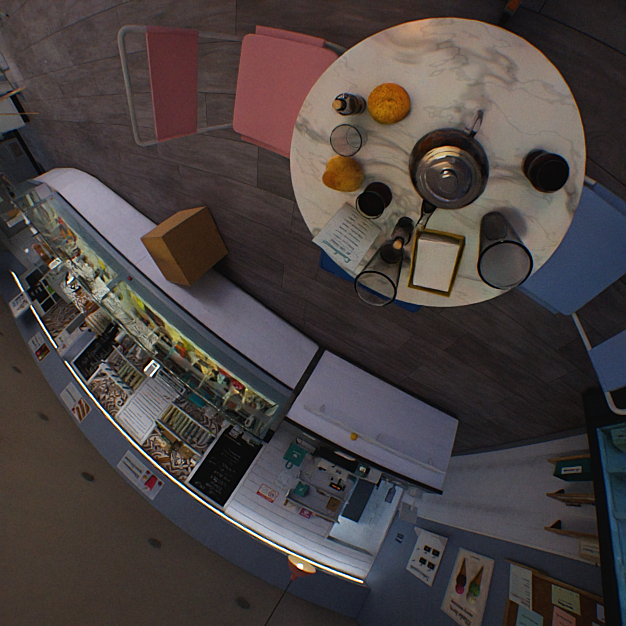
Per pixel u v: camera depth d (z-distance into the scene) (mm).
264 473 3507
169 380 1918
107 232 2115
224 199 1685
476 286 473
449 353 1674
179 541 2178
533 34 343
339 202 511
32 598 553
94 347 4216
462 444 2712
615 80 298
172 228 1613
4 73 1542
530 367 1300
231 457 3689
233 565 2319
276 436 3917
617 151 403
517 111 212
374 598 2096
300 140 436
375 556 2811
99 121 1565
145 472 2868
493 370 1531
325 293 1925
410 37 210
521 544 1182
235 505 3101
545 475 1407
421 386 2189
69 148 2238
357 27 564
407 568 2100
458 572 1497
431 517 2492
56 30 879
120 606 861
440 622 1212
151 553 1618
